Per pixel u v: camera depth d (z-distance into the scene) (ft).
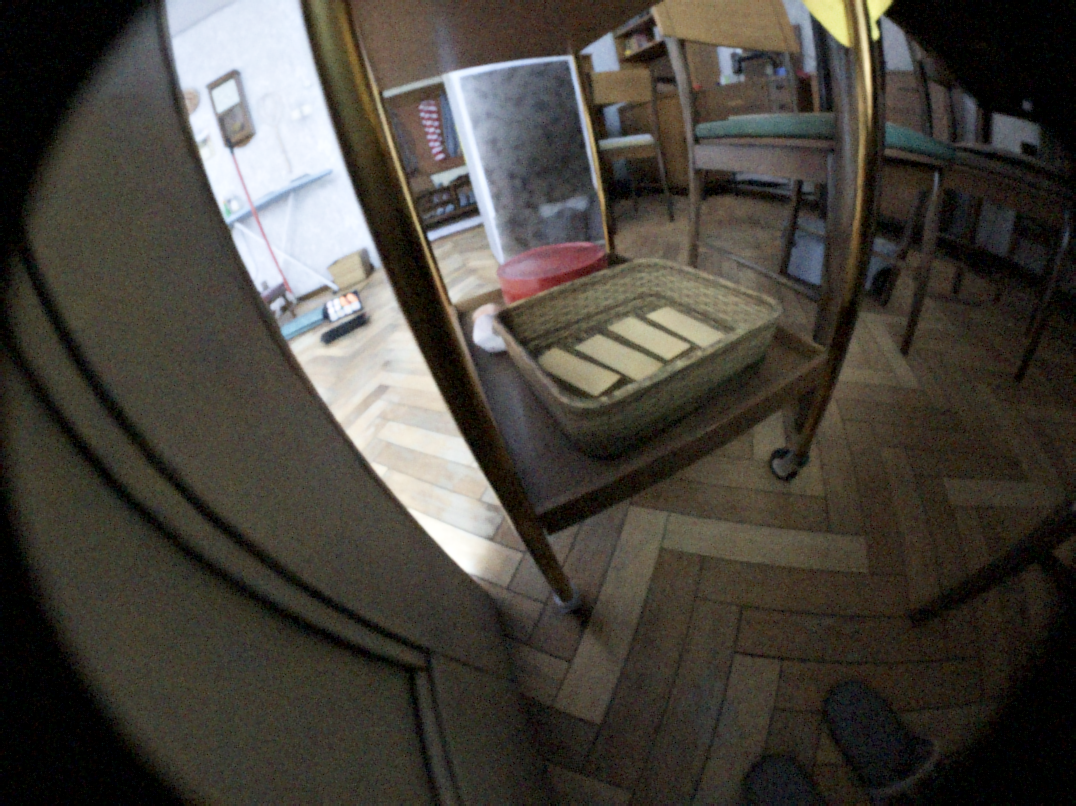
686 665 0.896
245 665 0.206
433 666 0.541
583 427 0.813
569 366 1.174
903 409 1.426
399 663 0.473
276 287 5.607
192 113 3.886
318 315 5.036
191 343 0.278
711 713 0.738
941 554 0.794
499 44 1.062
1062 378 0.913
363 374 3.139
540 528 0.736
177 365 0.249
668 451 0.800
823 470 1.340
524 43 1.108
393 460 2.049
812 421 1.093
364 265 7.010
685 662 0.906
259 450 0.364
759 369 1.026
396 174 0.316
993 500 0.798
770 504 1.302
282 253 6.216
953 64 0.638
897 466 1.193
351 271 6.795
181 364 0.256
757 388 0.993
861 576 0.909
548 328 1.386
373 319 4.485
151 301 0.217
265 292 5.265
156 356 0.218
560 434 1.027
